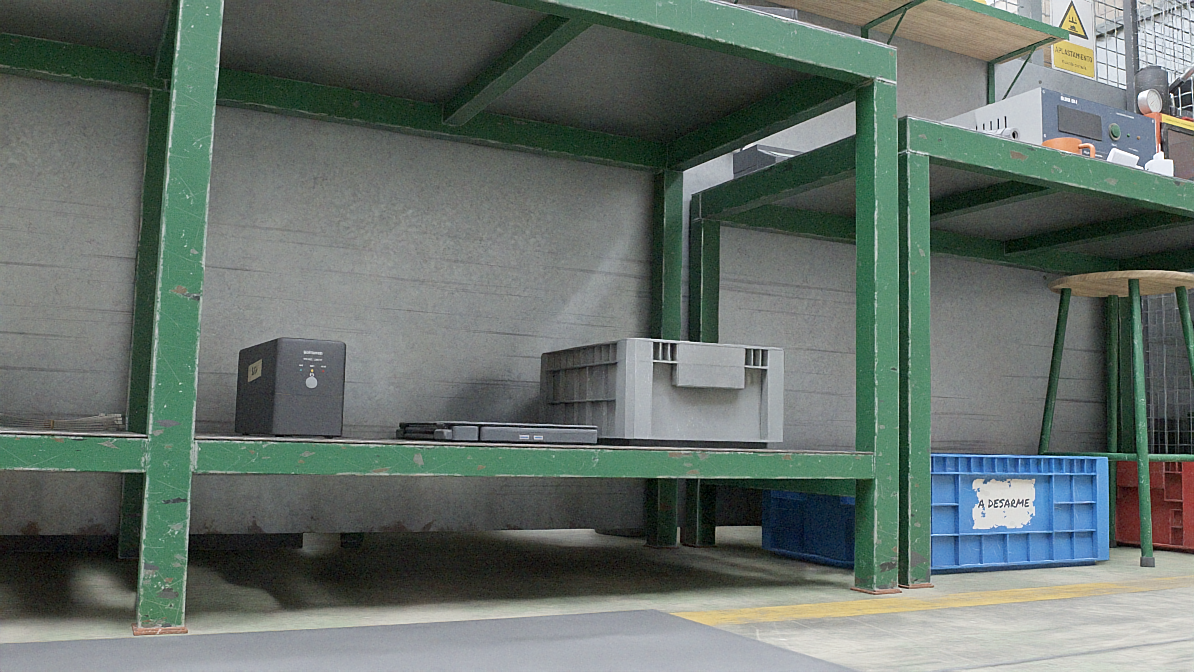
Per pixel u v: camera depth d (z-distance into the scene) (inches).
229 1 62.57
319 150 78.80
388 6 62.98
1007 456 76.86
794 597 61.40
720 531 105.57
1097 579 72.19
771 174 82.63
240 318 75.26
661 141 90.43
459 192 83.75
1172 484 93.41
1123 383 116.14
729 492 93.41
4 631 43.92
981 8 99.78
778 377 67.89
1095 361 117.53
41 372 69.01
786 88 75.62
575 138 86.84
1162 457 83.20
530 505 84.55
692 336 91.73
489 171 85.07
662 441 65.13
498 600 57.54
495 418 83.73
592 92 78.02
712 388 65.93
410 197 81.84
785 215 96.28
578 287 88.01
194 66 47.34
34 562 66.05
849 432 100.21
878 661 43.56
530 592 60.85
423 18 64.73
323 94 77.38
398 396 80.22
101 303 71.05
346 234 79.29
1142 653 45.85
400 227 81.28
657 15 59.12
